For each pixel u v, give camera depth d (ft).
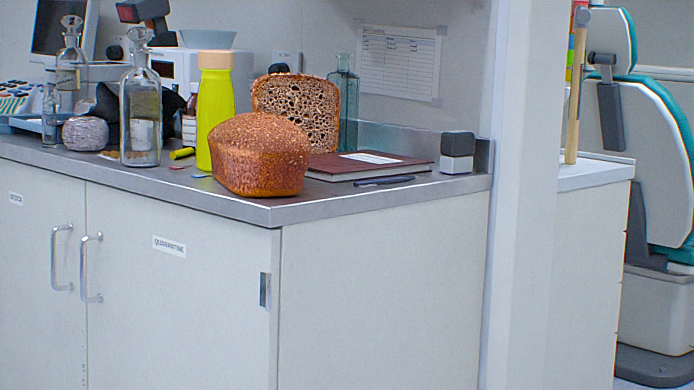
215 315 5.348
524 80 5.875
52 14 8.710
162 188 5.482
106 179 5.841
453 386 6.189
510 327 6.159
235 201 5.077
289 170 5.100
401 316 5.742
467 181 5.945
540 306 6.352
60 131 6.576
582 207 7.137
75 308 6.298
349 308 5.432
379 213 5.478
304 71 7.152
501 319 6.173
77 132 6.463
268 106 6.231
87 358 6.281
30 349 6.743
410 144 6.467
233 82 7.145
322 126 6.342
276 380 5.155
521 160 5.965
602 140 11.297
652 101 10.765
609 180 7.306
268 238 4.993
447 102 6.321
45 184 6.379
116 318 5.996
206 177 5.629
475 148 6.123
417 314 5.839
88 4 8.367
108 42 8.746
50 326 6.531
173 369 5.660
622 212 7.532
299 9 7.118
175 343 5.620
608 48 10.837
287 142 5.074
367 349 5.585
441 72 6.327
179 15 8.040
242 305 5.187
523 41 5.848
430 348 5.973
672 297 11.882
